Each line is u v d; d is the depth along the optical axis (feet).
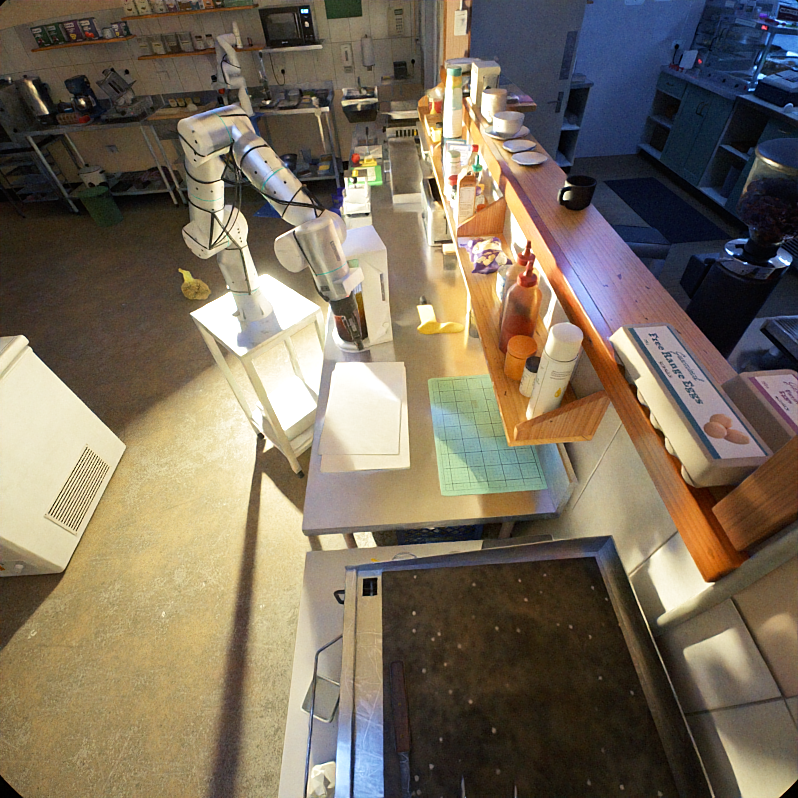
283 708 5.011
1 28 13.015
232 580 6.091
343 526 3.506
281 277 11.813
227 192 16.500
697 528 1.796
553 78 10.649
